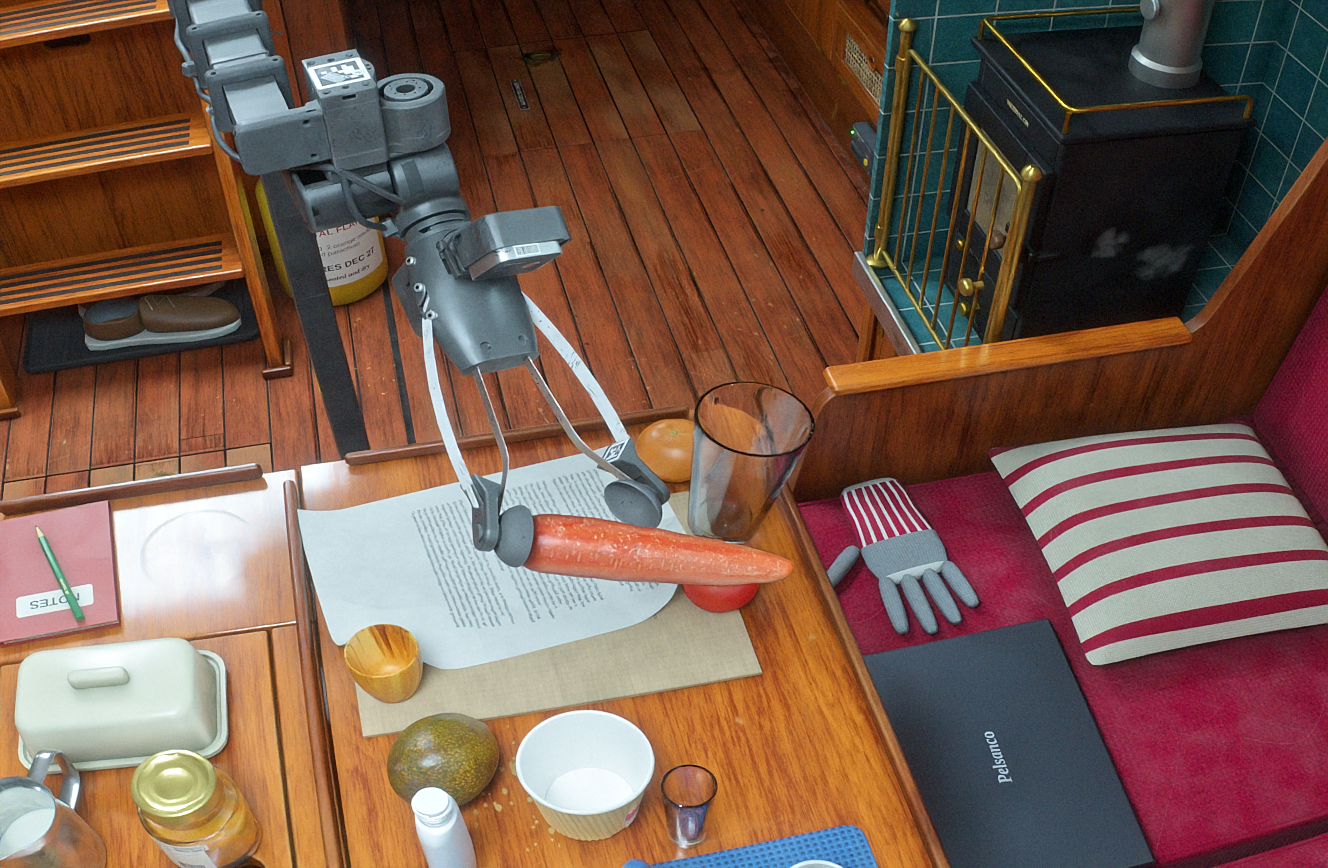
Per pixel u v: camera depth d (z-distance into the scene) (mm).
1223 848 1242
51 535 1169
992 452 1556
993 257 1624
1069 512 1438
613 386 2338
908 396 1492
